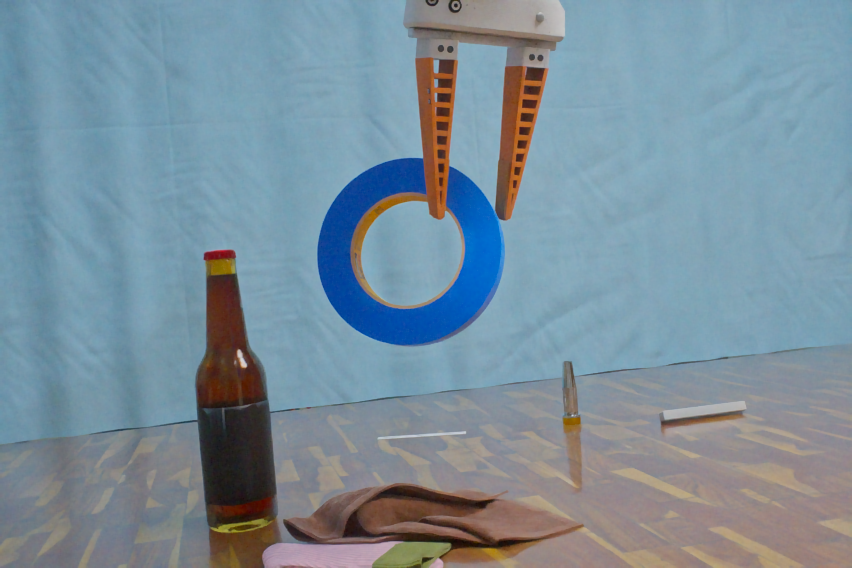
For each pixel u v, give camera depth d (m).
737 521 0.641
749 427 0.948
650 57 1.469
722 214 1.506
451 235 1.380
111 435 1.229
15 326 1.240
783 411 1.017
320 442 1.058
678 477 0.773
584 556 0.595
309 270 1.332
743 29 1.506
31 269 1.244
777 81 1.526
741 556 0.571
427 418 1.160
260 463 0.722
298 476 0.893
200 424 0.723
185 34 1.285
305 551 0.608
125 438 1.196
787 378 1.241
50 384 1.248
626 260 1.457
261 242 1.322
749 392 1.157
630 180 1.450
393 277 1.364
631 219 1.452
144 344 1.276
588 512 0.692
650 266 1.458
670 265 1.484
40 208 1.237
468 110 1.389
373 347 1.366
